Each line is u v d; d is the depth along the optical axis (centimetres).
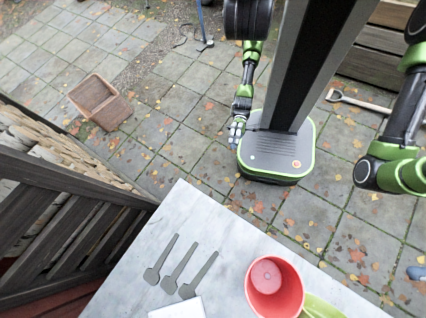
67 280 67.0
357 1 49.6
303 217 120.3
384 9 109.8
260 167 110.1
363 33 124.6
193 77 179.4
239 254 42.9
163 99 174.1
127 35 218.8
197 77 178.7
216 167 141.4
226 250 43.6
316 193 125.0
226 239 44.5
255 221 123.1
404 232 110.2
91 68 204.6
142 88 182.9
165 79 183.5
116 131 166.9
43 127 124.7
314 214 120.2
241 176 136.1
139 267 44.7
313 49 64.1
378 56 130.3
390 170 41.3
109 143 162.7
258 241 43.4
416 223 111.0
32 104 195.1
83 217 60.7
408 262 104.7
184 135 155.9
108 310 42.1
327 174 128.6
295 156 109.8
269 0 39.5
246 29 44.2
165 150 152.6
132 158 154.2
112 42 217.4
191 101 168.6
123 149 158.5
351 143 134.6
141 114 170.7
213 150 146.9
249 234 44.2
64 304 65.7
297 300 31.8
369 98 146.1
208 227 46.1
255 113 124.7
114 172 137.1
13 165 35.7
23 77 214.4
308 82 77.3
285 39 63.1
